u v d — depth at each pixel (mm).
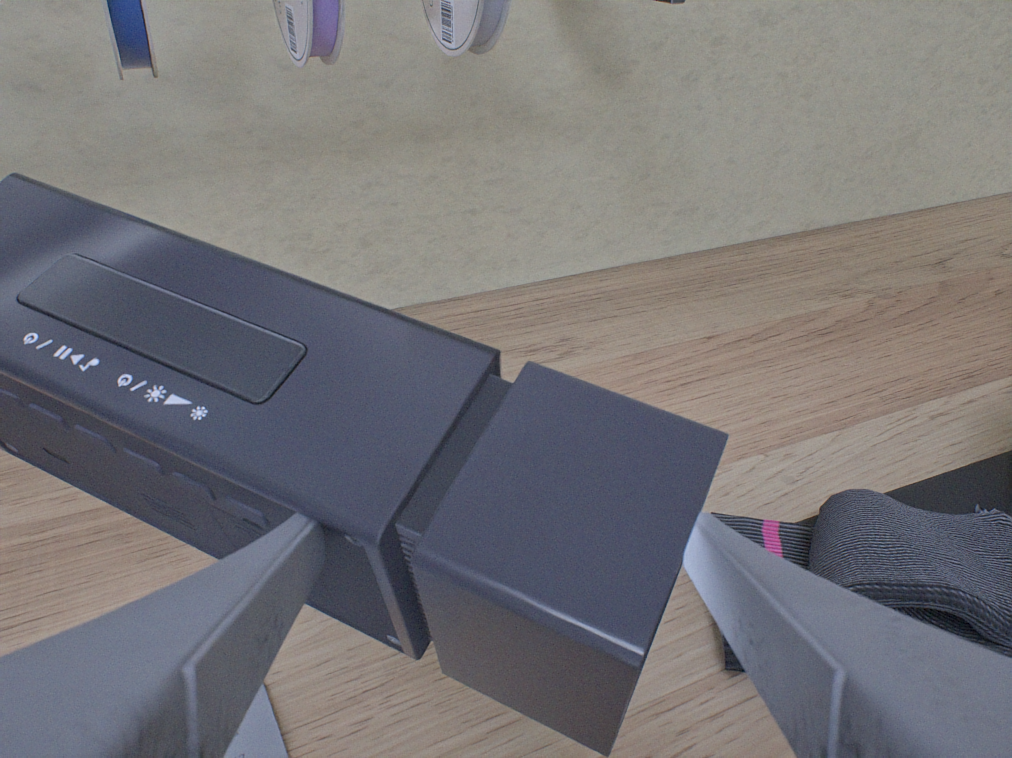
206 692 90
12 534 338
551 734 261
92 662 85
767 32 546
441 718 266
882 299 540
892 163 659
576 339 489
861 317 517
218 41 408
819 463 386
